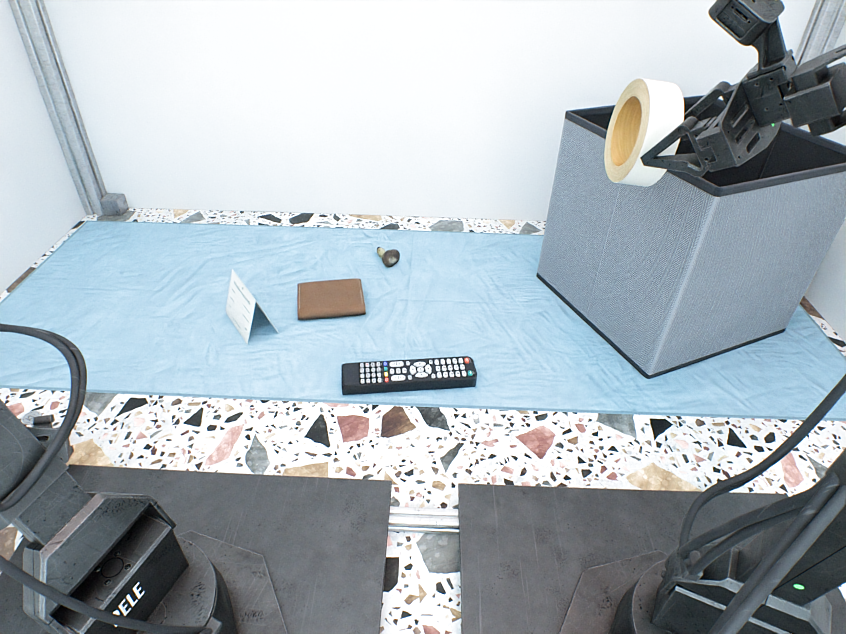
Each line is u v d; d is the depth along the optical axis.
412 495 0.640
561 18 0.943
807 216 0.722
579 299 0.907
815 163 0.784
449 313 0.917
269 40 0.982
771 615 0.346
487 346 0.852
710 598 0.369
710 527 0.583
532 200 1.158
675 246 0.693
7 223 0.946
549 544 0.565
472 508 0.598
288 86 1.031
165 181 1.159
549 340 0.867
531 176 1.125
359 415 0.736
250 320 0.827
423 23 0.957
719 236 0.667
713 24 0.938
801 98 0.434
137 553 0.401
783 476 0.668
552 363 0.824
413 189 1.152
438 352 0.839
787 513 0.257
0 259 0.933
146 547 0.405
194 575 0.448
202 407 0.741
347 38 0.976
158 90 1.042
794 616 0.333
